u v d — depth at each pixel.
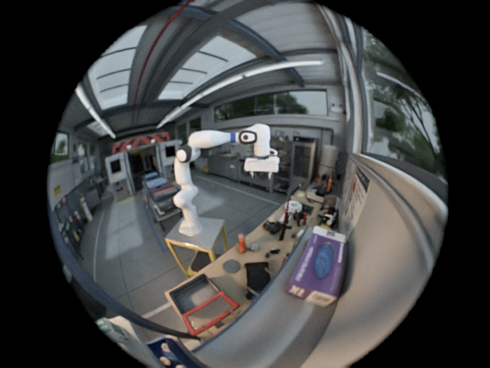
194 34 0.527
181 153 0.662
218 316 0.293
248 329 0.158
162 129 9.689
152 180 2.376
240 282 0.560
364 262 0.174
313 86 2.262
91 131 1.887
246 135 0.641
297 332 0.136
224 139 0.756
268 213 2.715
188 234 0.958
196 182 4.574
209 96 3.867
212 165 5.172
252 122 3.902
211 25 0.421
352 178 0.710
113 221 1.974
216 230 1.043
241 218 2.552
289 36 0.728
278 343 0.117
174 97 3.264
